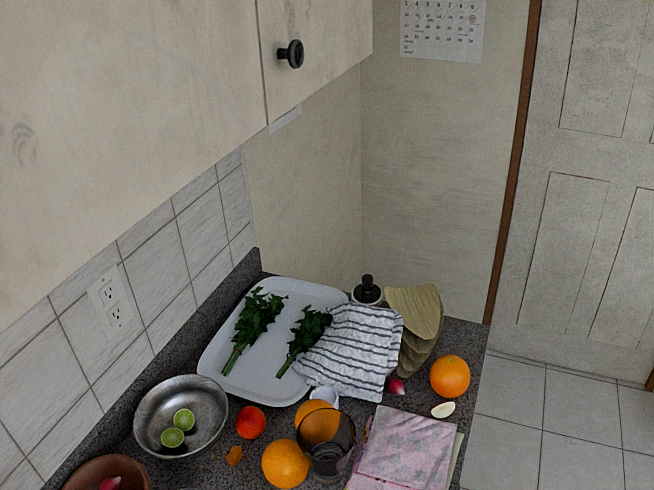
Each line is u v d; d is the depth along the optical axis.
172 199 0.857
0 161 0.234
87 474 0.684
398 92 1.695
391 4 1.540
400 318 0.890
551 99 1.499
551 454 1.681
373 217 2.022
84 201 0.298
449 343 0.975
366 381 0.854
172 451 0.773
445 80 1.602
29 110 0.246
